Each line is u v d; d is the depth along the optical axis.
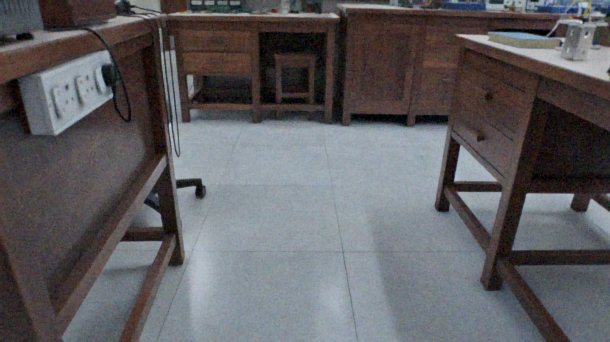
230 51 2.934
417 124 3.226
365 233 1.767
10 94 0.551
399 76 2.996
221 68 2.981
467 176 2.337
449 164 1.852
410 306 1.361
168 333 1.228
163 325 1.257
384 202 2.029
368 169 2.397
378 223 1.845
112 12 0.921
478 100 1.520
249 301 1.367
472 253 1.646
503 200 1.323
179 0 6.322
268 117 3.306
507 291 1.436
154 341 1.198
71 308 0.715
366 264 1.567
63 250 0.755
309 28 2.887
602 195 1.823
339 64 3.525
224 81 3.664
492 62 1.418
